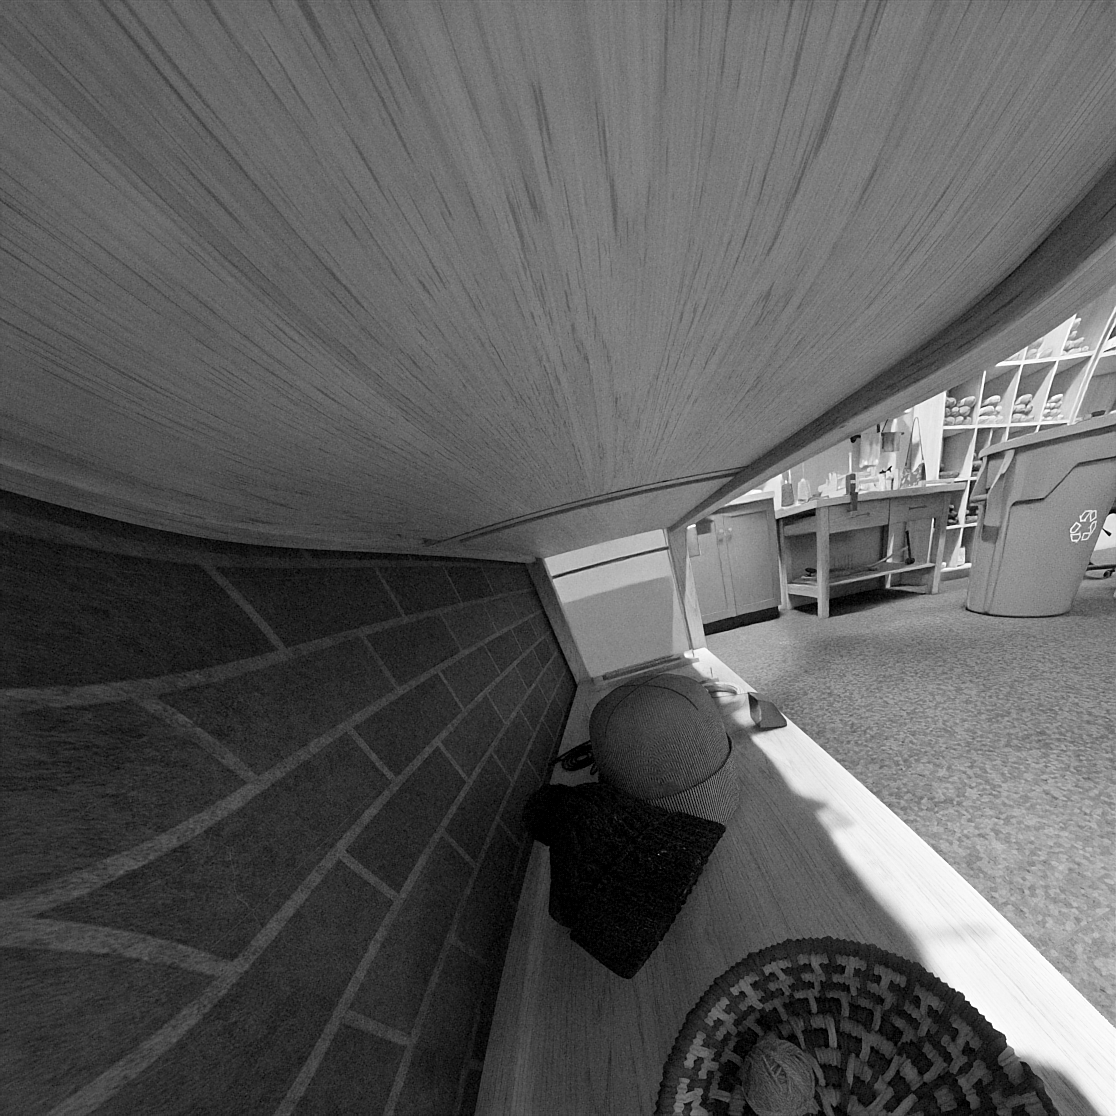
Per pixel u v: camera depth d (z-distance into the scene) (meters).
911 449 2.259
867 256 0.103
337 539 0.251
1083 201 0.108
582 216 0.076
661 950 0.350
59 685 0.133
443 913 0.330
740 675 1.630
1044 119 0.087
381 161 0.064
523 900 0.442
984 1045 0.178
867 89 0.071
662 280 0.097
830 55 0.067
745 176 0.076
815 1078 0.228
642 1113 0.238
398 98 0.060
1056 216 0.110
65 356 0.089
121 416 0.102
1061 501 1.253
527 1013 0.317
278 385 0.099
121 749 0.140
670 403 0.196
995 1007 0.244
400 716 0.350
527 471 0.251
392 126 0.062
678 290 0.103
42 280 0.078
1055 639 1.326
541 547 0.735
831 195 0.084
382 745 0.314
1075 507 1.247
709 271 0.098
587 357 0.129
